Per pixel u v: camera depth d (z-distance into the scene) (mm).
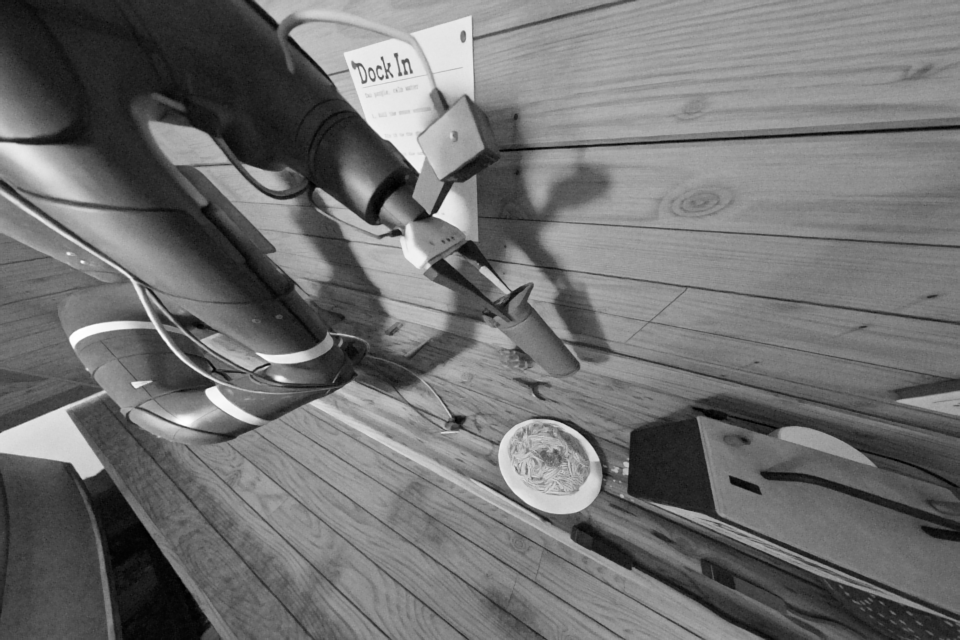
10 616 592
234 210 363
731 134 216
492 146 155
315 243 703
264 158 163
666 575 310
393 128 330
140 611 1006
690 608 287
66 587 714
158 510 1008
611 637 716
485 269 287
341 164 160
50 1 75
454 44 237
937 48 152
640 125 233
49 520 870
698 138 227
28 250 1115
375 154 162
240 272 163
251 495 1049
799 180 221
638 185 273
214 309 174
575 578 820
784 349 371
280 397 294
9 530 748
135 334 310
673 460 326
